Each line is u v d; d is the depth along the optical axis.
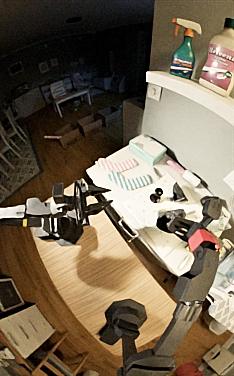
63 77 2.777
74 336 0.645
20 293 0.837
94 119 2.178
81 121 2.034
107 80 3.230
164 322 0.355
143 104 0.821
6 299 0.576
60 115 2.523
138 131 0.979
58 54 2.162
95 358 0.464
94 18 0.923
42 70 2.301
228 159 0.425
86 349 0.546
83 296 0.436
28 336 0.326
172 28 0.189
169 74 0.296
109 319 0.370
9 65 1.399
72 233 0.573
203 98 0.232
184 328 0.108
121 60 2.516
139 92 3.240
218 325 0.535
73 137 1.894
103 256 0.546
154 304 0.416
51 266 0.502
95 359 0.453
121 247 0.569
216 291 0.276
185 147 0.607
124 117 0.997
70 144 1.970
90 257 0.541
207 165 0.549
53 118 2.597
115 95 3.178
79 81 3.310
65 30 1.298
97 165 0.692
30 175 1.709
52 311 0.798
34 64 1.958
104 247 0.569
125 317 0.335
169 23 0.173
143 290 0.459
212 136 0.435
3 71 1.410
